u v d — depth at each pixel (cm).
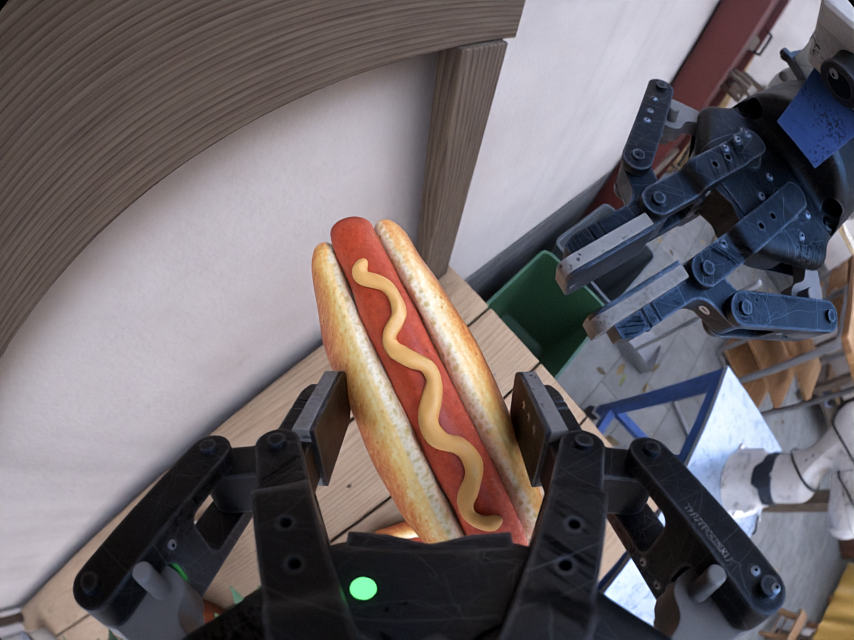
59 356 14.7
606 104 51.7
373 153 27.1
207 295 25.4
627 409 102.3
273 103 13.1
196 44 7.8
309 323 44.3
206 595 32.3
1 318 6.8
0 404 10.1
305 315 41.8
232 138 16.4
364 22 12.1
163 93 8.5
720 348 144.2
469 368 11.6
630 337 9.2
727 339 147.9
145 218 15.4
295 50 11.3
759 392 133.9
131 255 16.3
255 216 23.3
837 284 67.7
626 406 101.7
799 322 6.5
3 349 7.5
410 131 27.7
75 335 15.4
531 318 131.9
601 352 140.4
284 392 45.4
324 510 40.2
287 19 9.6
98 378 19.7
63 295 12.9
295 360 50.2
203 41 7.9
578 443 7.3
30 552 17.2
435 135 25.8
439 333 11.9
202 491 5.8
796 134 5.2
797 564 94.3
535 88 33.7
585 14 24.7
